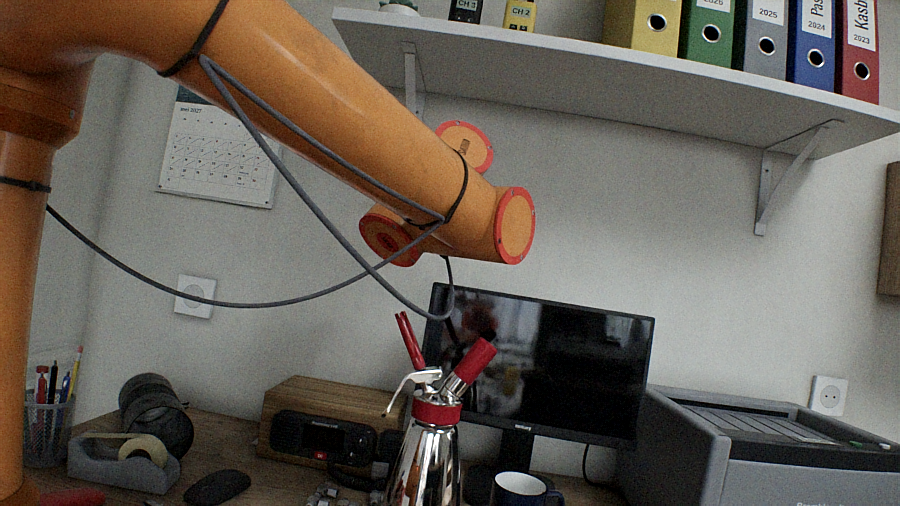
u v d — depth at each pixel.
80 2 0.192
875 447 0.630
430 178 0.377
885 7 1.000
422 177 0.371
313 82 0.279
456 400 0.587
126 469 0.623
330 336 1.001
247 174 1.007
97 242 1.018
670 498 0.700
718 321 0.986
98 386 1.008
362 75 0.315
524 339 0.844
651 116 0.939
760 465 0.612
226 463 0.775
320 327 1.002
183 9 0.216
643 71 0.757
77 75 0.284
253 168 1.007
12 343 0.274
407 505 0.551
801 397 0.977
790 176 0.911
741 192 0.994
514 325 0.848
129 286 1.013
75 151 0.912
